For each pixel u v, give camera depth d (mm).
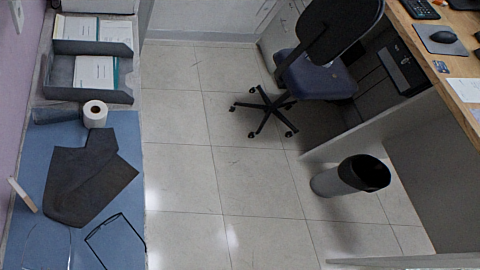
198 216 1528
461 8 1131
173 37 2138
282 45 1821
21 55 721
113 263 610
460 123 916
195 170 1655
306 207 1548
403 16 1130
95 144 739
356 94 1754
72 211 658
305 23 1233
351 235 1477
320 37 1161
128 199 676
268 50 1964
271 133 1769
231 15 1936
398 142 1330
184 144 1738
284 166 1663
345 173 1360
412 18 1124
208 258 1428
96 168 702
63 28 960
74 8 972
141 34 1469
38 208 665
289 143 1735
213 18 1967
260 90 1819
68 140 753
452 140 1132
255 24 1992
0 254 620
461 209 1093
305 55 1427
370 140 1394
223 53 2095
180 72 2010
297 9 1707
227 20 1975
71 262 607
